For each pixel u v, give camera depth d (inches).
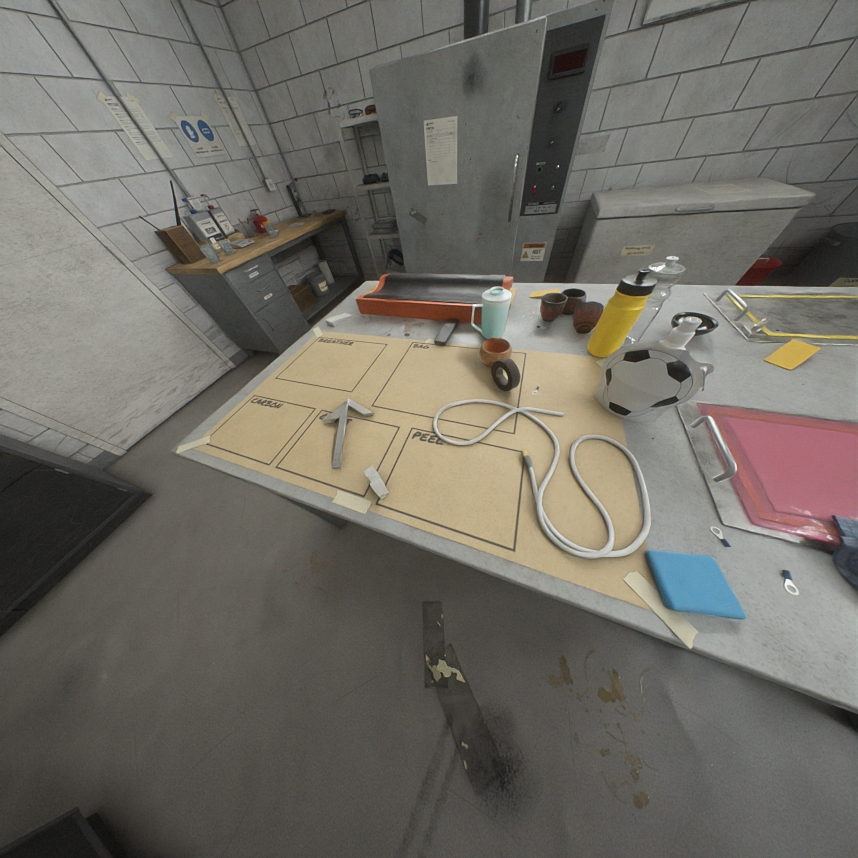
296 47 75.60
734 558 12.83
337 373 27.81
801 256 75.32
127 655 41.00
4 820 31.37
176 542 52.86
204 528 54.19
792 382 19.61
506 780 28.86
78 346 61.64
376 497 17.43
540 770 29.03
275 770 31.37
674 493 15.26
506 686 33.67
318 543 49.14
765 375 20.39
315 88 81.24
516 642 36.39
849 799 25.66
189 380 84.49
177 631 42.35
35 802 32.02
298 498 18.18
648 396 16.88
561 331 27.97
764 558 12.68
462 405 22.25
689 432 17.67
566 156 53.04
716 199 57.23
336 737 32.54
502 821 27.20
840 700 9.60
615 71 61.51
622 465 16.79
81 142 56.75
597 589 12.65
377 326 34.00
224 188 83.67
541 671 34.19
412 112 53.94
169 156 70.19
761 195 55.18
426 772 29.90
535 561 13.77
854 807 25.35
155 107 66.13
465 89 49.12
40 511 45.51
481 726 31.68
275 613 42.35
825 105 56.35
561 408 20.65
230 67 79.22
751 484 14.81
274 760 31.91
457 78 48.39
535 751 29.94
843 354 20.85
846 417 17.15
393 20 66.22
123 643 42.16
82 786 32.42
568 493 16.00
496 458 18.31
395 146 59.23
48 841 25.93
